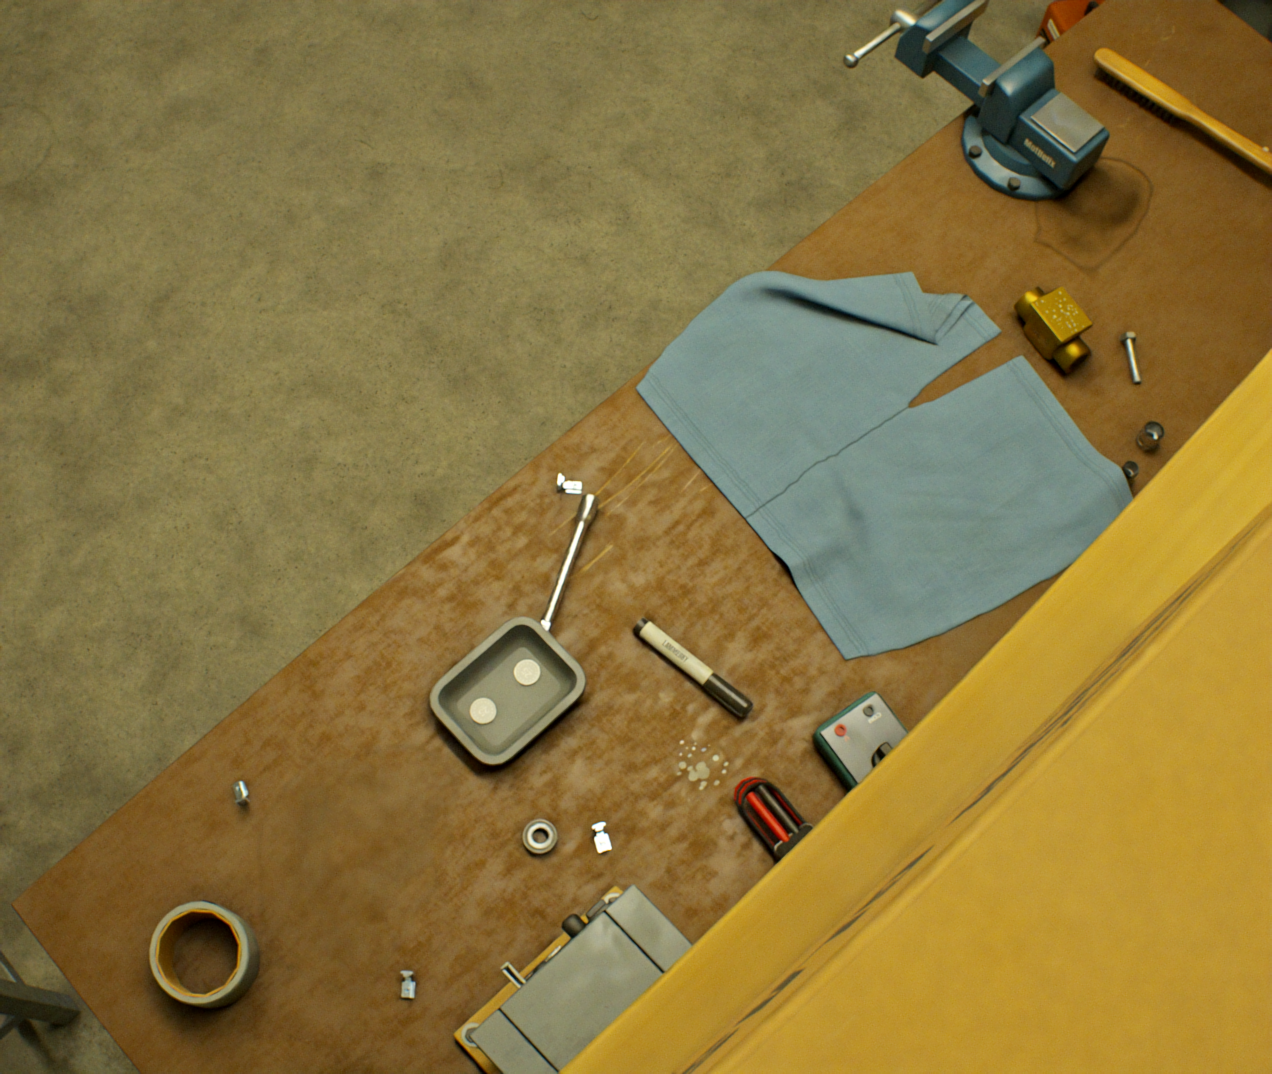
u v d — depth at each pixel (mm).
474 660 1311
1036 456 1433
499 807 1285
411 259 2529
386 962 1229
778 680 1338
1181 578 392
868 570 1371
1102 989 223
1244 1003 222
